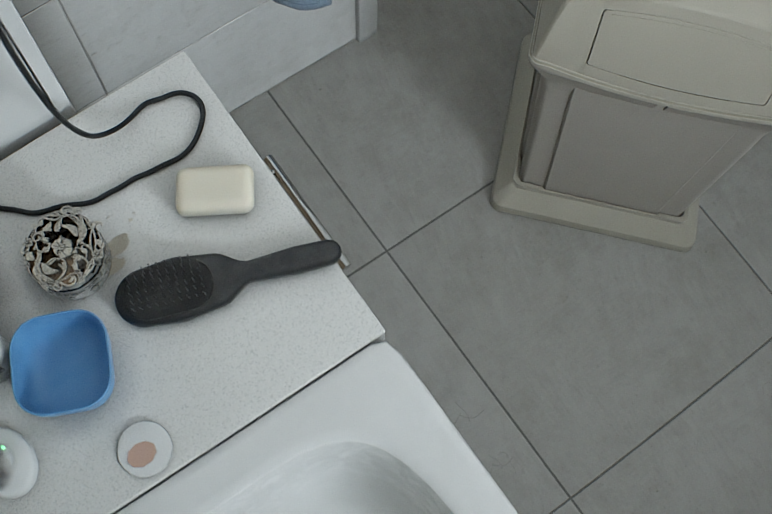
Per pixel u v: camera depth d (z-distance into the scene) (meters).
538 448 1.709
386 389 0.889
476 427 1.723
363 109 1.956
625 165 1.632
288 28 1.820
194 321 0.912
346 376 0.893
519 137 1.877
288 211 0.953
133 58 1.591
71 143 0.981
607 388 1.749
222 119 0.991
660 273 1.831
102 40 1.498
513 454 1.705
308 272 0.930
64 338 0.896
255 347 0.903
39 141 0.982
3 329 0.907
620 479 1.688
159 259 0.934
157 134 0.984
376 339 0.914
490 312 1.801
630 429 1.721
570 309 1.804
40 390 0.878
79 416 0.877
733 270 1.833
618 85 1.345
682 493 1.678
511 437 1.716
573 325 1.793
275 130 1.938
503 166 1.874
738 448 1.707
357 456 0.914
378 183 1.896
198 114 0.993
